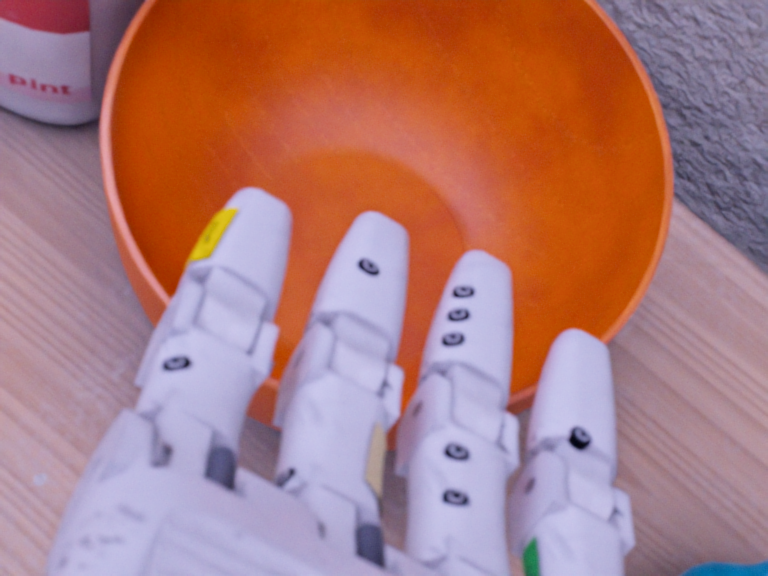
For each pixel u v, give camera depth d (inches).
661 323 14.53
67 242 13.78
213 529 5.39
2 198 13.83
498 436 8.62
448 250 13.77
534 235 13.61
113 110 11.38
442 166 14.01
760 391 14.43
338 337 8.36
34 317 13.45
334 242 13.60
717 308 14.70
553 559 8.02
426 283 13.61
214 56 13.05
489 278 9.66
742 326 14.67
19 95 13.67
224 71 13.25
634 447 13.98
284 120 13.80
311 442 7.47
